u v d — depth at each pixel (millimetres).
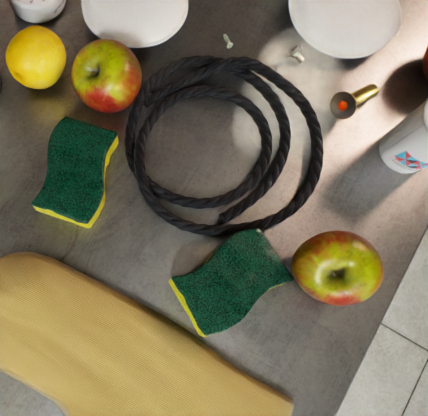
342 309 369
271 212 388
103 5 408
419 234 381
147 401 343
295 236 383
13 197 396
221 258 353
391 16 400
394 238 381
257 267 351
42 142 408
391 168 394
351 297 317
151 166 400
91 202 366
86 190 369
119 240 386
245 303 341
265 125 393
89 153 377
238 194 381
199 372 347
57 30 434
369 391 1179
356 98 387
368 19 397
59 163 375
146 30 406
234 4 436
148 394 344
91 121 411
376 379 1186
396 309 1225
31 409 356
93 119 412
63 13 438
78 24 435
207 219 388
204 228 375
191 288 342
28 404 357
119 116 412
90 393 345
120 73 350
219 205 382
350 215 386
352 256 312
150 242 385
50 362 348
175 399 342
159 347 352
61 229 389
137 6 405
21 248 386
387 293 371
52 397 348
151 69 422
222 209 390
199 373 346
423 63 400
